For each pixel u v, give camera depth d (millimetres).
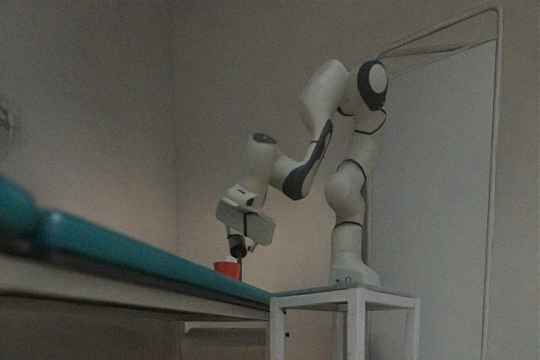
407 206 1332
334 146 1644
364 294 909
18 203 388
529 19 1460
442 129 1250
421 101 1278
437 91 1249
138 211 1523
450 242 1266
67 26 1160
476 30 1498
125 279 590
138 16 1498
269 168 895
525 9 1460
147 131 1571
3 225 390
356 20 1578
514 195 1529
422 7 1527
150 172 1598
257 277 1767
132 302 632
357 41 1585
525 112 1493
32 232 440
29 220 404
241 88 1696
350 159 1053
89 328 1275
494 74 1158
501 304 1578
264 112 1687
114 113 1374
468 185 1222
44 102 1086
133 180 1488
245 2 1657
